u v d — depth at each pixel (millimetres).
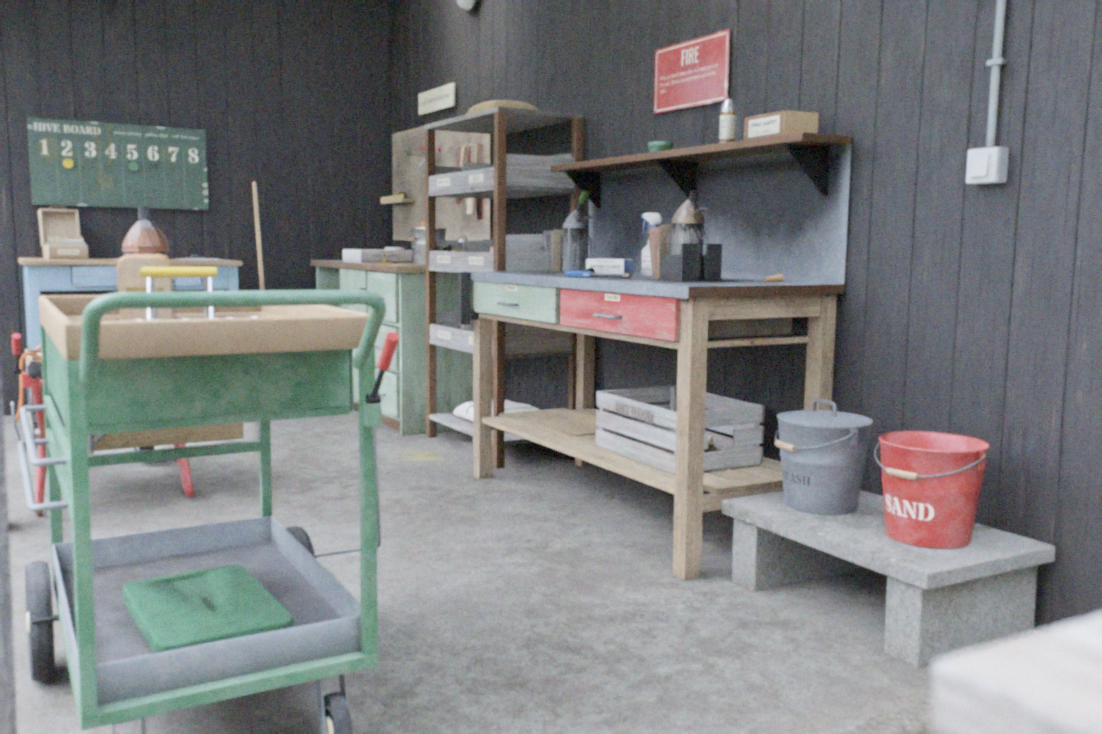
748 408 3152
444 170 4833
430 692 2142
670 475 3062
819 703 2116
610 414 3389
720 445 3386
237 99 5856
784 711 2076
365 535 1819
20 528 3339
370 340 1712
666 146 3594
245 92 5874
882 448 2486
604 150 4180
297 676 1785
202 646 1722
